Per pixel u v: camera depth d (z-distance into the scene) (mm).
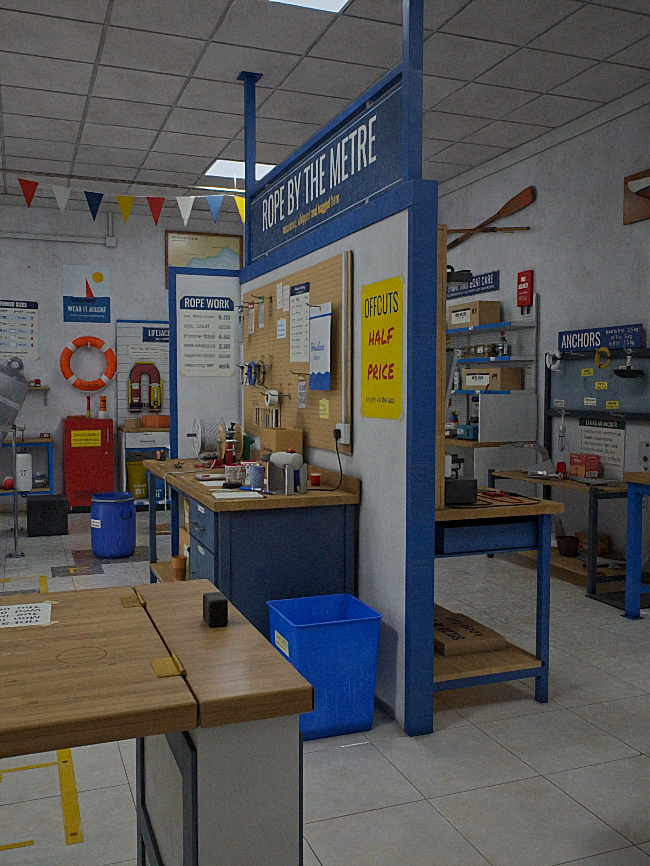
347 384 3567
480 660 3401
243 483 3828
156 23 4404
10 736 1004
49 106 5713
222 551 3295
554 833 2416
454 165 7229
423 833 2414
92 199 7017
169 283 5153
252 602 3364
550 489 6489
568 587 5378
